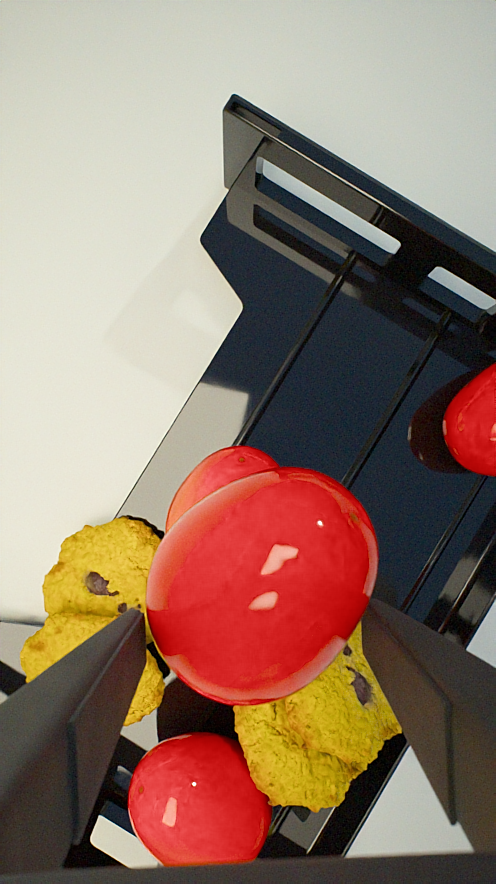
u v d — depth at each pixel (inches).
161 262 12.63
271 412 12.13
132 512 12.04
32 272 12.59
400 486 12.12
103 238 12.63
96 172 12.67
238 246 12.23
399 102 12.80
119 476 12.48
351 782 11.91
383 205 9.94
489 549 12.08
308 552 5.20
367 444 12.09
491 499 12.14
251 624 5.31
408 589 12.06
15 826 2.90
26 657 10.87
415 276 11.53
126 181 12.67
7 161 12.65
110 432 12.51
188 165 12.70
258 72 12.78
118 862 10.26
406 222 9.98
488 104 12.83
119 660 5.15
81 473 12.48
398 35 12.85
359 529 5.55
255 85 12.77
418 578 12.07
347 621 5.52
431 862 2.09
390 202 9.94
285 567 5.19
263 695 5.78
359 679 10.63
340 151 12.75
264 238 12.24
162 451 12.08
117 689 5.02
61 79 12.72
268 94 12.77
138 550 11.31
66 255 12.61
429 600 12.06
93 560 11.28
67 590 11.27
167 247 12.64
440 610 12.06
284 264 12.23
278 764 10.13
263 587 5.23
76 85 12.72
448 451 12.16
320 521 5.32
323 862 2.11
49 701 4.03
